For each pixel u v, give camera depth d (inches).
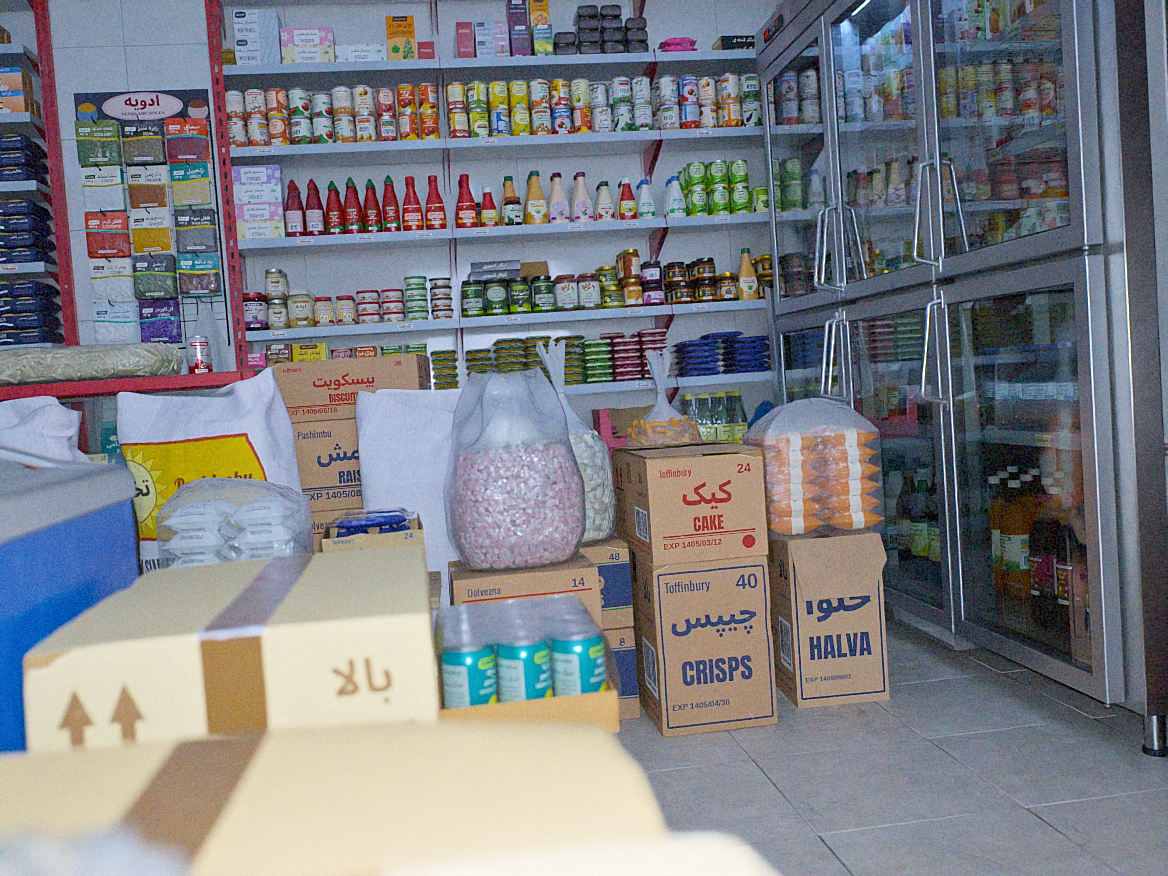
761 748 94.56
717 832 77.93
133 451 96.69
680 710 99.25
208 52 157.84
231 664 32.54
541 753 19.85
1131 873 67.53
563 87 165.96
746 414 184.38
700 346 170.53
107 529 45.21
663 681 98.91
